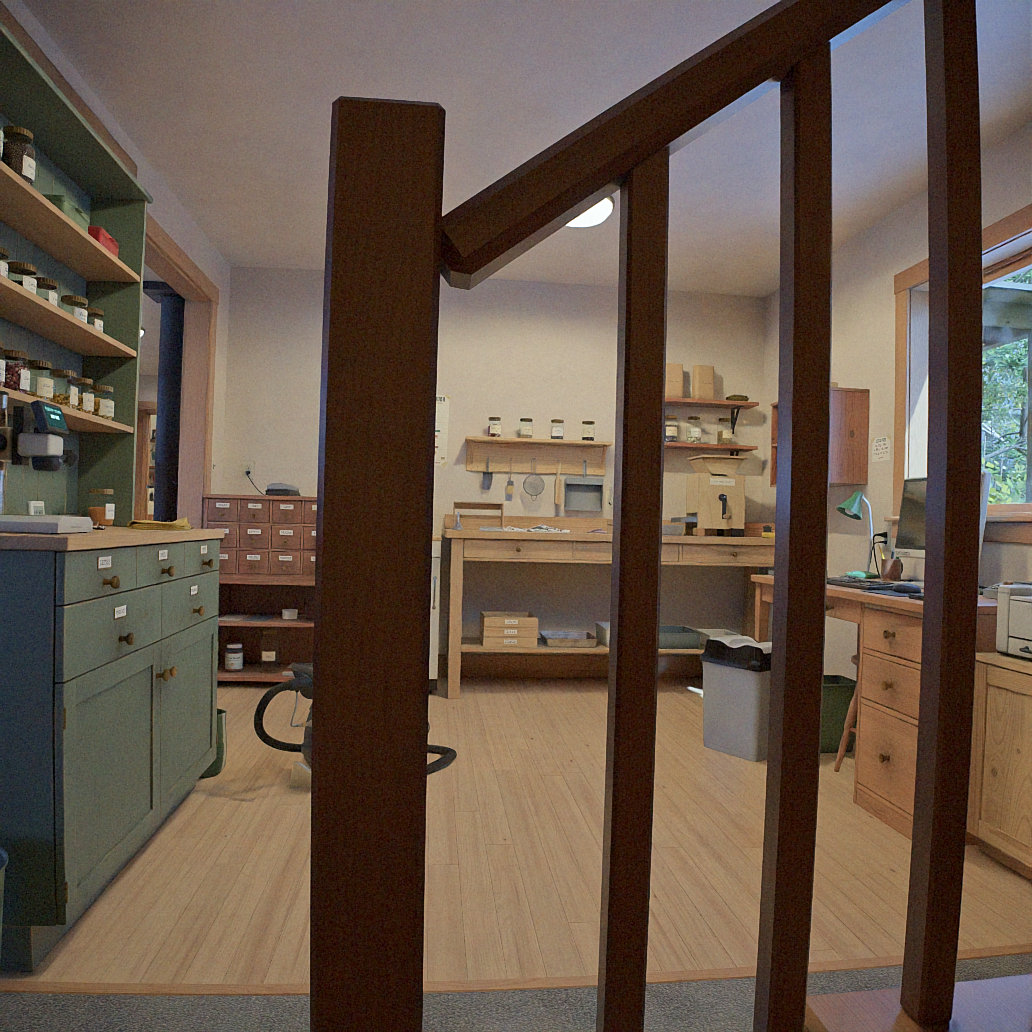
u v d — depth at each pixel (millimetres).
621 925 538
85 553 1596
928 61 586
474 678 4677
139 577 1907
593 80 2530
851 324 3853
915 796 589
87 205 2542
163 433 4960
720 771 2987
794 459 552
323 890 493
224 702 3865
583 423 4674
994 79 2384
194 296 4055
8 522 1575
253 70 2499
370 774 497
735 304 4889
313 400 4610
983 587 2663
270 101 2697
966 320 565
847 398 3666
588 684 4587
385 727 498
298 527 4191
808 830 553
